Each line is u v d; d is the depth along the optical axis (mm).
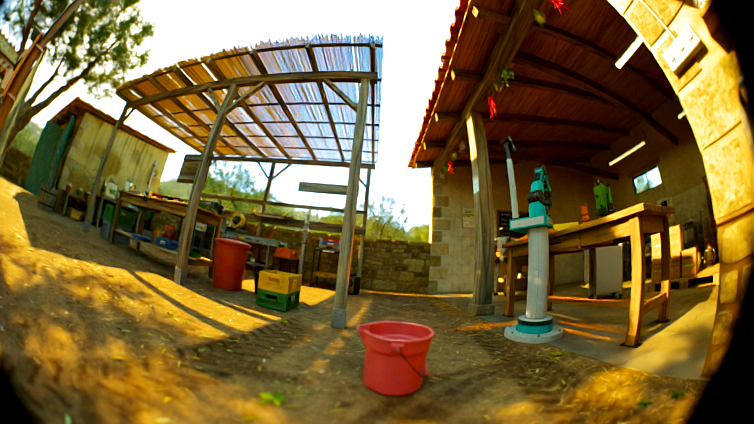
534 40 1804
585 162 4916
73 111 2251
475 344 1195
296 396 584
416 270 4409
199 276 2380
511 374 693
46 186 1449
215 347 789
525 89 2643
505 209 4674
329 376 784
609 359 440
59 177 2058
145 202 2265
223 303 1572
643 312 455
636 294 517
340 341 1267
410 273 4396
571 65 1985
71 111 2417
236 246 2246
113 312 597
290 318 1629
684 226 1119
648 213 606
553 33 1514
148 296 1051
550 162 3874
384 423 472
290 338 1185
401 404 587
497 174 4953
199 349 710
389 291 4284
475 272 2342
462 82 2658
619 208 3554
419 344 712
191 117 3413
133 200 2290
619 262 1506
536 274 1268
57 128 2324
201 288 1831
